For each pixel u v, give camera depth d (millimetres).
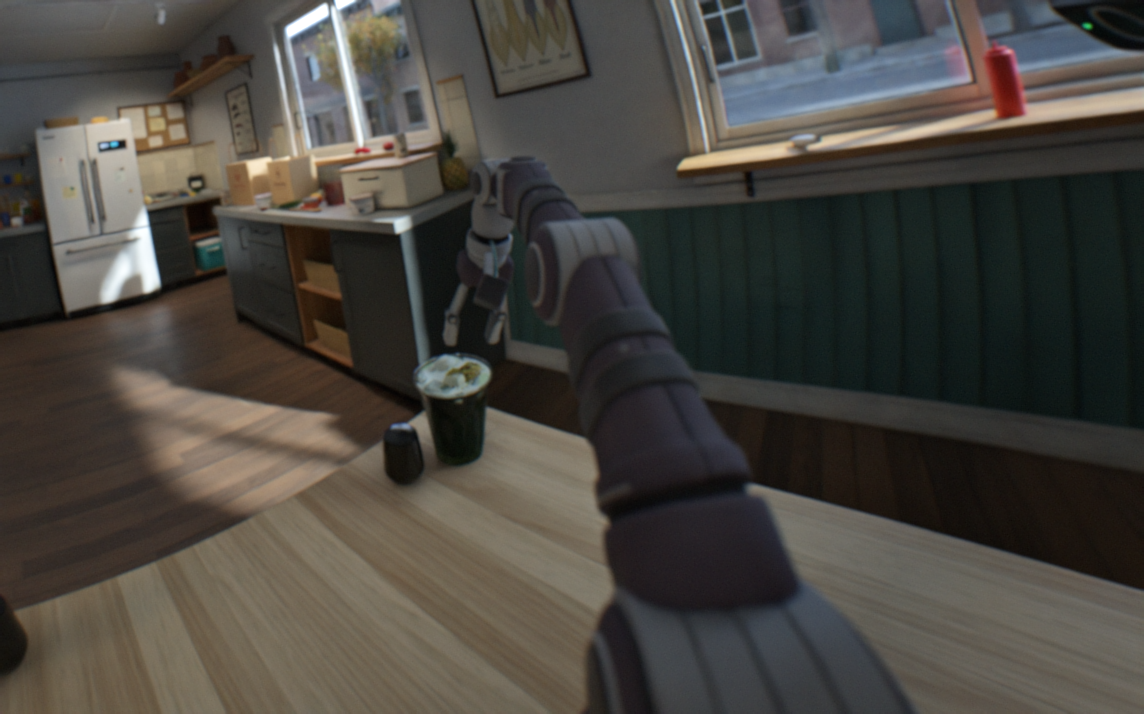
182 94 5026
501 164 345
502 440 417
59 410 1952
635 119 1296
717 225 1027
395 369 1636
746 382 868
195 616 253
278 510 390
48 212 3578
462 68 1980
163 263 4087
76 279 3554
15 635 200
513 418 451
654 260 1214
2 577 841
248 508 1172
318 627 231
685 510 68
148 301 3852
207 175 4872
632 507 83
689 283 1094
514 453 388
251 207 2807
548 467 346
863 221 643
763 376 826
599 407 121
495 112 1838
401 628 215
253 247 2688
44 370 2471
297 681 184
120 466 1466
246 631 235
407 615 226
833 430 589
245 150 4018
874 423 523
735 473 70
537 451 377
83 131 3887
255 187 2905
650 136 1248
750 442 721
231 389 2067
